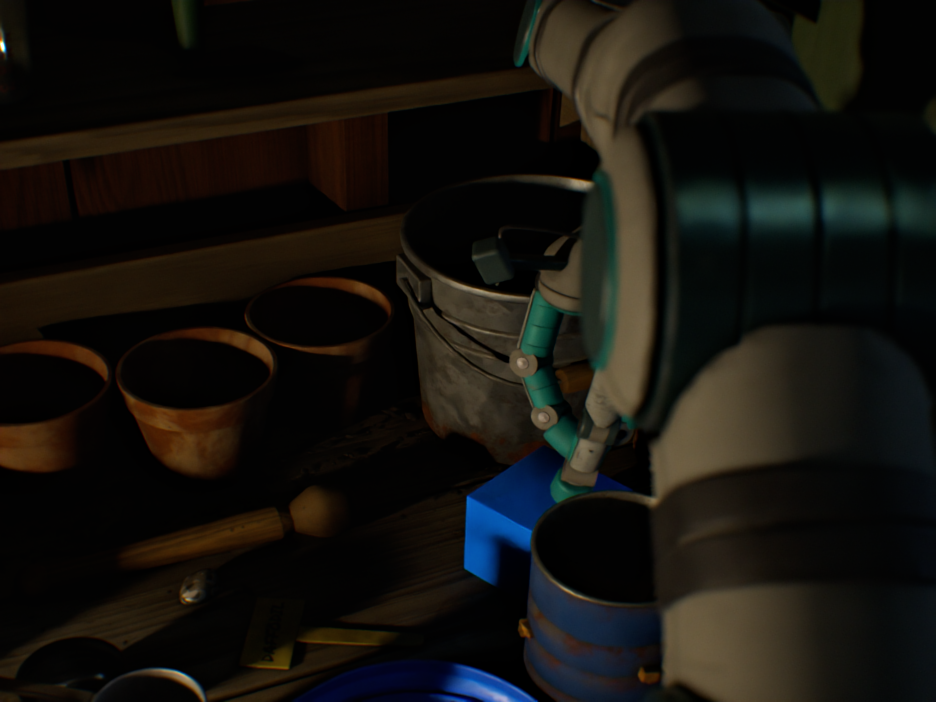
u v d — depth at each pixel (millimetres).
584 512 841
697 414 369
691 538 361
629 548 863
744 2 505
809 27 1010
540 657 819
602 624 769
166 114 811
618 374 393
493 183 1093
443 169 1244
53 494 995
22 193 1094
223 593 937
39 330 1044
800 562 342
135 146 808
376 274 1140
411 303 988
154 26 928
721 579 349
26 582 913
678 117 390
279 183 1185
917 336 370
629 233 375
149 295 1065
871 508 347
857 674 333
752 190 368
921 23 905
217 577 937
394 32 930
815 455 353
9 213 1099
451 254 1107
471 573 960
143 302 1066
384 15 957
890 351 365
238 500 1015
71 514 1002
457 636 911
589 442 840
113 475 1040
